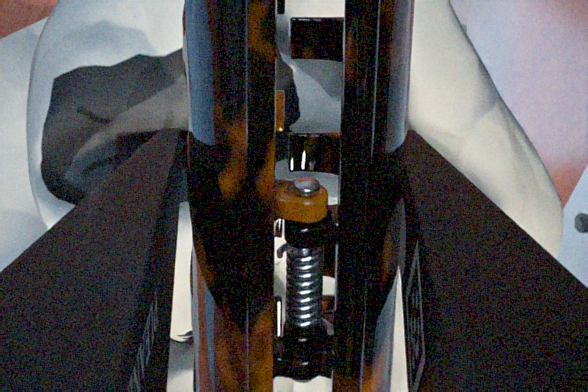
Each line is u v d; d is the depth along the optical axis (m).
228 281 0.120
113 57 0.255
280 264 0.310
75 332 0.094
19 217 0.327
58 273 0.103
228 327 0.123
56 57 0.260
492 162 0.278
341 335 0.118
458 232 0.112
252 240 0.111
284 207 0.111
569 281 0.103
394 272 0.128
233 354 0.124
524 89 0.341
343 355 0.119
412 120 0.277
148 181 0.123
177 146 0.134
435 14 0.271
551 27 0.343
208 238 0.122
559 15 0.344
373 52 0.105
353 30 0.104
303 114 0.287
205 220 0.122
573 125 0.339
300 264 0.114
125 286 0.101
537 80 0.342
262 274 0.112
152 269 0.110
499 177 0.280
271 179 0.108
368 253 0.119
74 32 0.261
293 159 0.155
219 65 0.111
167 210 0.124
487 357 0.091
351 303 0.116
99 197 0.119
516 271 0.104
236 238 0.117
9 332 0.094
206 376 0.132
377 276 0.122
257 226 0.110
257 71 0.103
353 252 0.114
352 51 0.105
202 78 0.115
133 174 0.124
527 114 0.340
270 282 0.113
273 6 0.101
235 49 0.108
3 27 0.350
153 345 0.111
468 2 0.345
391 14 0.109
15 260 0.106
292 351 0.118
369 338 0.124
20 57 0.336
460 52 0.274
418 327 0.112
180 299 0.259
